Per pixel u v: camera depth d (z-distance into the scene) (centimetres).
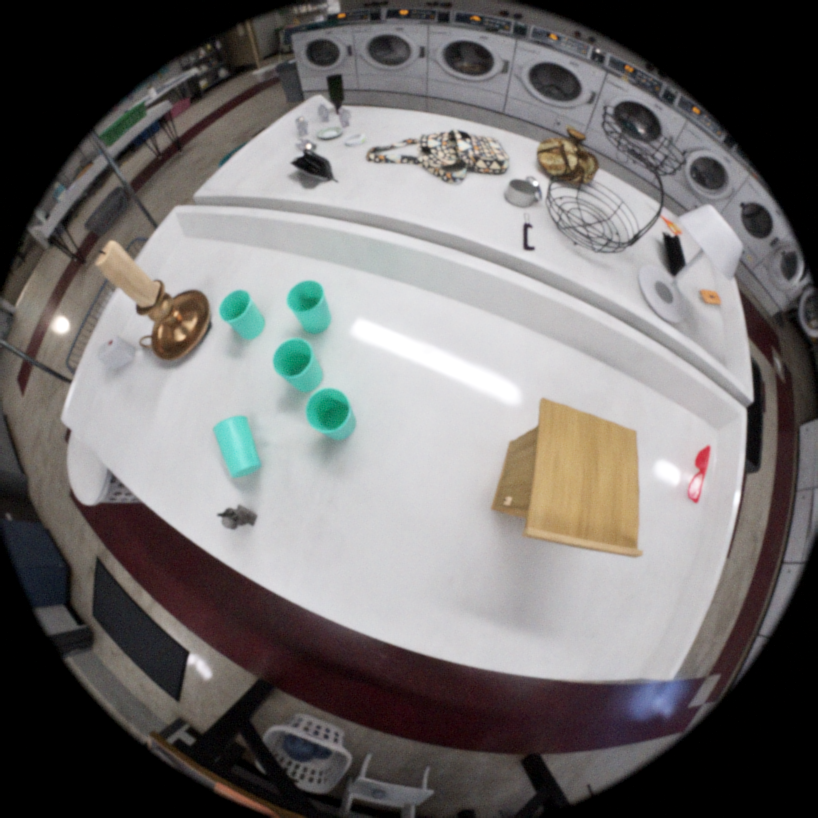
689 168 125.0
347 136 88.9
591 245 76.2
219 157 211.1
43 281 197.2
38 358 166.3
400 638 54.6
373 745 108.9
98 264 35.6
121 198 204.3
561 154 72.7
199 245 77.2
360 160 84.3
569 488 37.4
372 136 88.5
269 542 59.0
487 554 58.6
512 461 57.3
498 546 58.9
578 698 113.5
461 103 198.0
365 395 65.9
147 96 200.3
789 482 134.8
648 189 185.5
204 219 72.5
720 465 59.3
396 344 68.4
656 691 106.7
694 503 59.3
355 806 85.4
